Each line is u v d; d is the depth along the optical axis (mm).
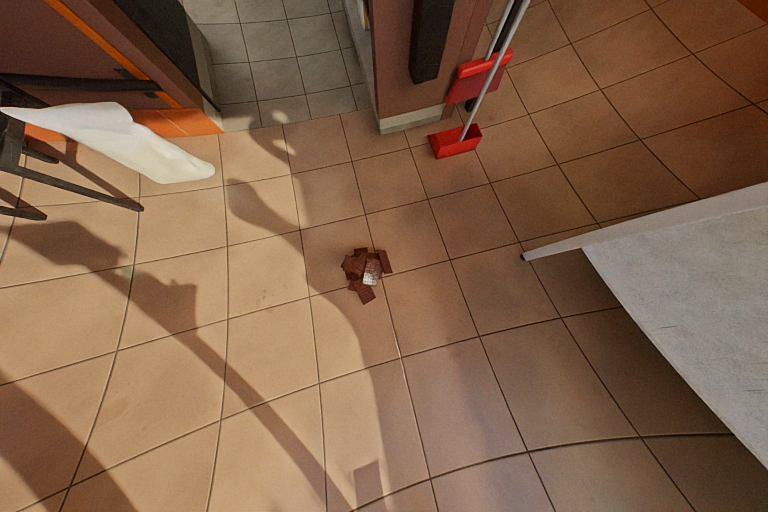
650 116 1126
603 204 1002
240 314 894
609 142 1098
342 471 735
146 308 915
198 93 1103
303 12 1451
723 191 999
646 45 1248
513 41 1327
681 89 1158
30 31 860
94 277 959
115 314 912
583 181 1041
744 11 1251
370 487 723
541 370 805
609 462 740
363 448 748
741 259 685
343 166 1115
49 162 1112
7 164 798
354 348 839
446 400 780
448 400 780
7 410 839
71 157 1133
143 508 745
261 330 871
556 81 1227
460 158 1110
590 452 745
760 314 645
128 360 861
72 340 891
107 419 812
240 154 1148
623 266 684
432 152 1127
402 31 785
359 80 1295
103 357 868
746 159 1036
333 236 992
